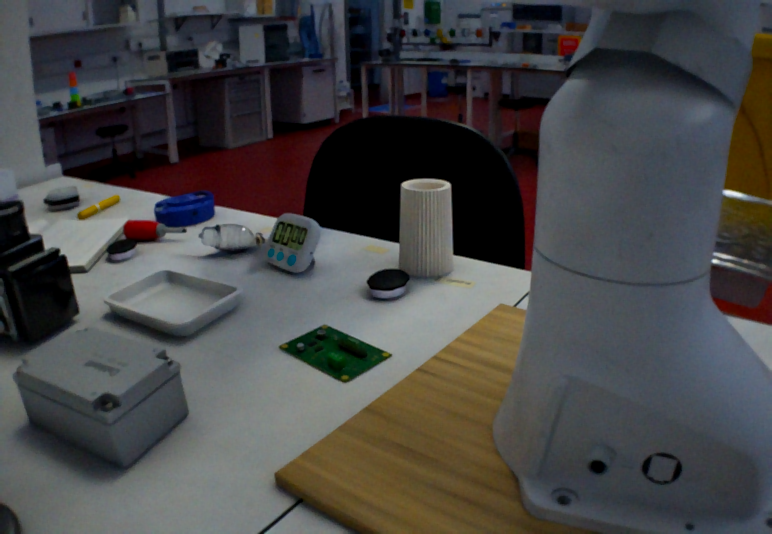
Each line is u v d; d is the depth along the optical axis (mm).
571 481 333
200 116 6516
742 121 2749
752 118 2700
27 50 1159
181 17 6201
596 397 306
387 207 1029
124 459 376
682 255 282
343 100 8550
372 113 8747
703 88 268
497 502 337
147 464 384
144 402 392
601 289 298
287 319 593
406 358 519
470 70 5188
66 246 791
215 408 451
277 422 434
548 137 305
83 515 332
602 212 284
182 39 6216
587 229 293
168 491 360
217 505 350
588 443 318
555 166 302
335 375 491
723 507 288
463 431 404
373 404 438
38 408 401
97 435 374
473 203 952
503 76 9987
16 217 523
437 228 666
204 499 355
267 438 416
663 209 272
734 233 1196
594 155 277
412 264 685
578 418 316
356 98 10856
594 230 290
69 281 572
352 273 700
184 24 6263
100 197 1091
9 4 1086
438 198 653
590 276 301
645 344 295
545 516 319
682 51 266
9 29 1105
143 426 393
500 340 522
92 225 881
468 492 346
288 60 6926
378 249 771
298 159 5710
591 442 317
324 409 450
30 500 339
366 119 1032
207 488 365
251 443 411
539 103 9950
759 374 304
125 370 397
